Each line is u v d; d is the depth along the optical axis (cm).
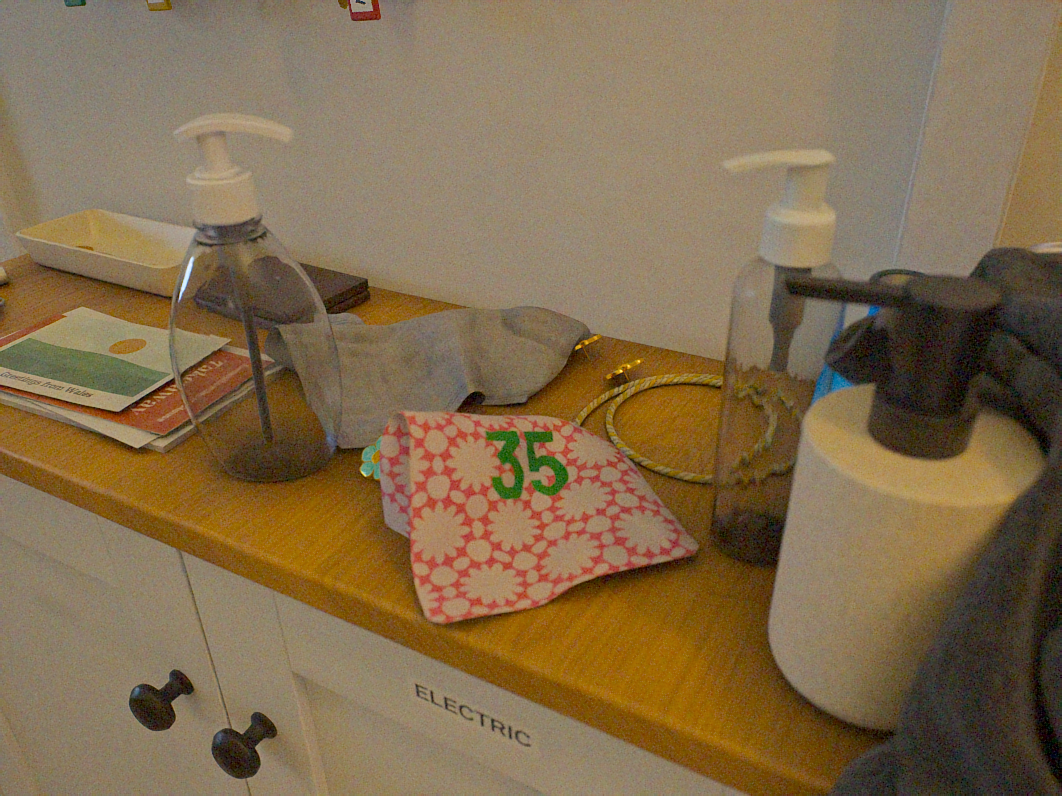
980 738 24.5
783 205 34.0
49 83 81.6
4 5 79.6
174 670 55.4
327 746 51.7
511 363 56.2
